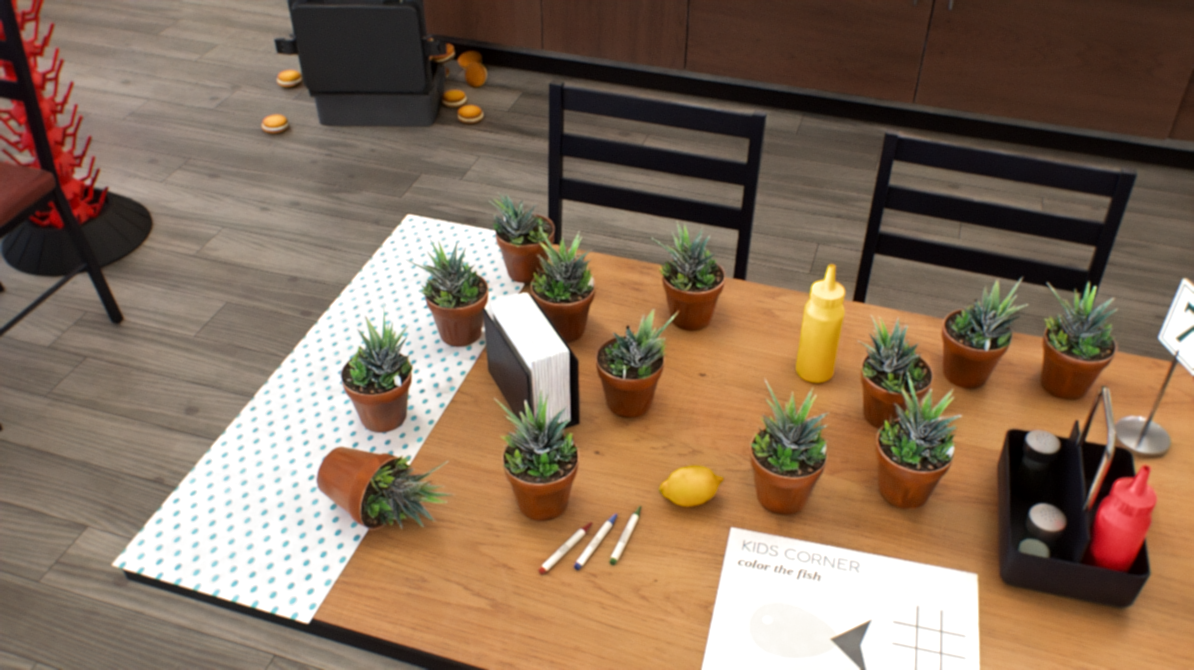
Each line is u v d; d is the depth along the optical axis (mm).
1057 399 1456
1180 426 1416
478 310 1497
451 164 3388
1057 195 3252
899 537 1272
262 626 2065
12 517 2274
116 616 2083
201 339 2726
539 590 1213
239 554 1251
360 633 1171
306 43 3327
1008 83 3285
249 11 4297
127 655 2016
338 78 3403
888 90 3417
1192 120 3203
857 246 3044
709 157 1939
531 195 3249
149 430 2475
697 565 1240
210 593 1209
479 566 1239
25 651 2022
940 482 1340
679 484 1282
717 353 1529
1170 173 3350
